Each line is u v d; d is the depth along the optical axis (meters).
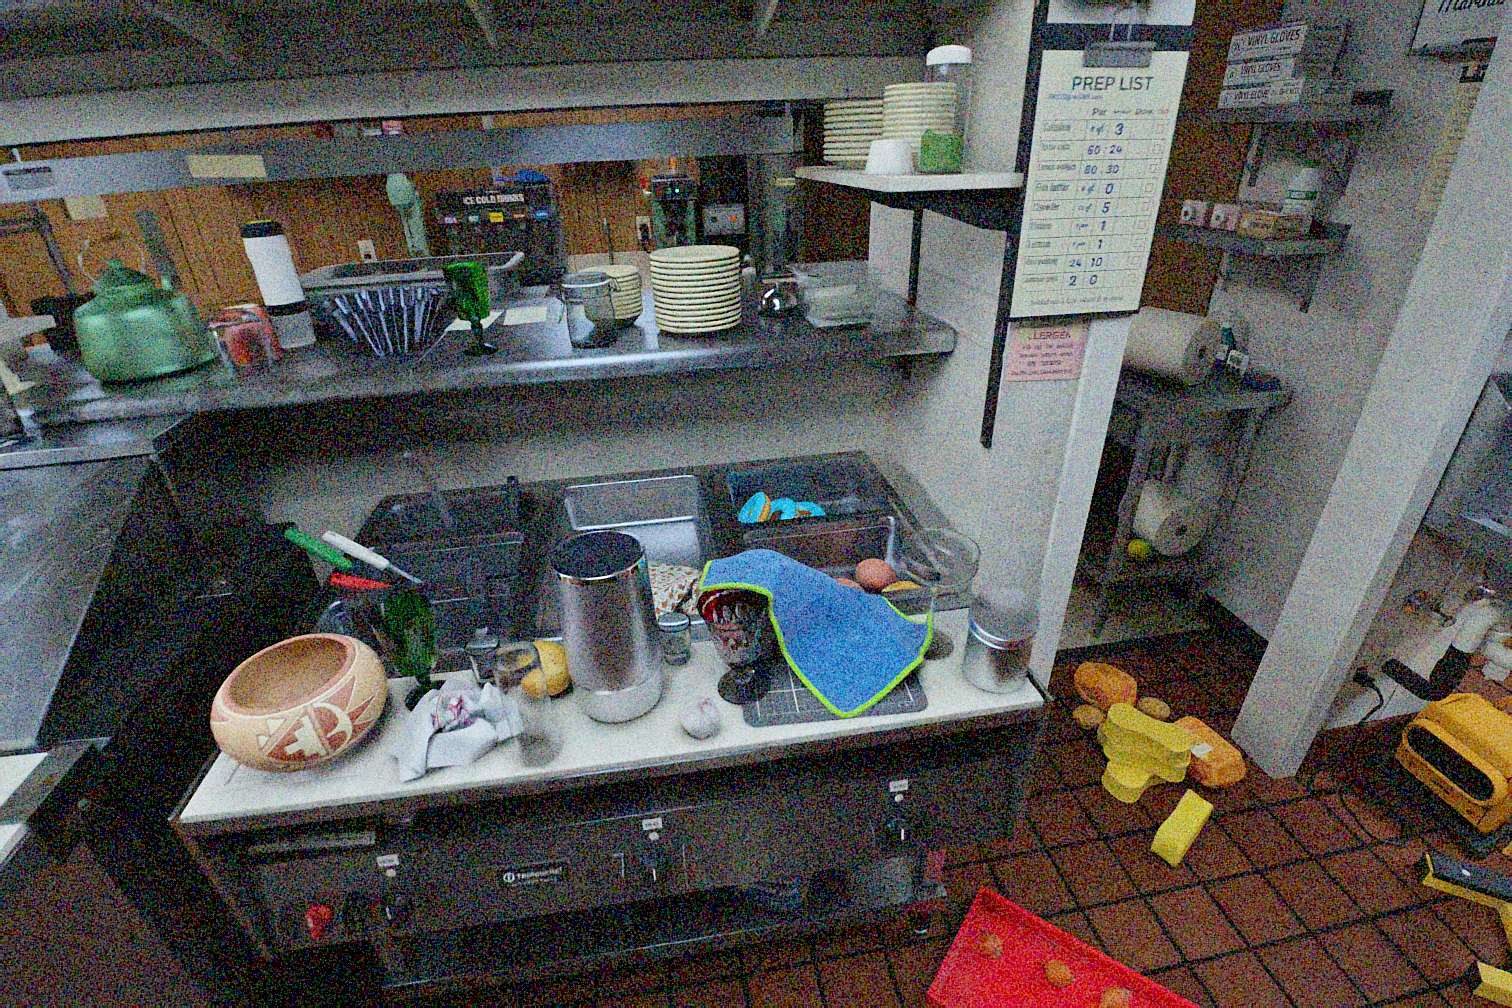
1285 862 1.557
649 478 1.487
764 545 1.288
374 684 0.819
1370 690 1.665
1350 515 1.486
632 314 1.296
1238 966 1.361
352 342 1.187
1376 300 1.661
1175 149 2.340
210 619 1.032
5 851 0.668
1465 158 1.184
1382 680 1.655
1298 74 1.668
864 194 1.323
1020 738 0.957
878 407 1.582
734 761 0.844
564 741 0.847
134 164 1.171
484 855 0.905
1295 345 1.901
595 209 3.641
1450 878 1.440
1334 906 1.456
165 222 3.339
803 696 0.899
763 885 1.270
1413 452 1.339
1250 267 2.020
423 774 0.794
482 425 1.461
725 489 1.427
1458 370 1.242
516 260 1.707
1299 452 1.925
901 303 1.443
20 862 0.678
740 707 0.889
